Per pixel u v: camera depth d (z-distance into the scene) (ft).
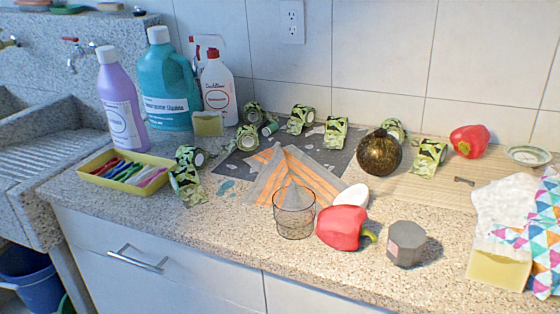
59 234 3.415
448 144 3.294
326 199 2.755
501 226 2.279
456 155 3.142
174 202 2.831
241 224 2.586
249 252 2.364
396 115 3.540
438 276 2.132
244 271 2.550
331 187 2.871
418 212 2.591
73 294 3.821
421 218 2.539
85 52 4.165
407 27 3.147
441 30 3.055
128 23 3.949
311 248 2.364
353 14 3.273
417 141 3.356
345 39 3.402
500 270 1.994
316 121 3.821
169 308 3.215
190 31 4.028
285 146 3.424
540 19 2.760
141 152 3.446
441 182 2.844
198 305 2.999
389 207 2.651
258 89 4.023
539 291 1.964
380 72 3.413
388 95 3.482
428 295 2.030
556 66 2.854
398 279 2.129
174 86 3.648
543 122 3.067
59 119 4.757
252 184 2.963
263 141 3.531
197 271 2.779
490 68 3.040
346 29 3.357
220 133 3.660
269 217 2.631
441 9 2.986
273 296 2.549
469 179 2.856
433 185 2.818
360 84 3.541
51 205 3.209
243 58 3.920
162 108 3.691
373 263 2.236
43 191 3.046
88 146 3.639
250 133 3.309
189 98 3.629
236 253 2.396
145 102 3.764
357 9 3.241
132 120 3.306
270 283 2.496
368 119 3.673
